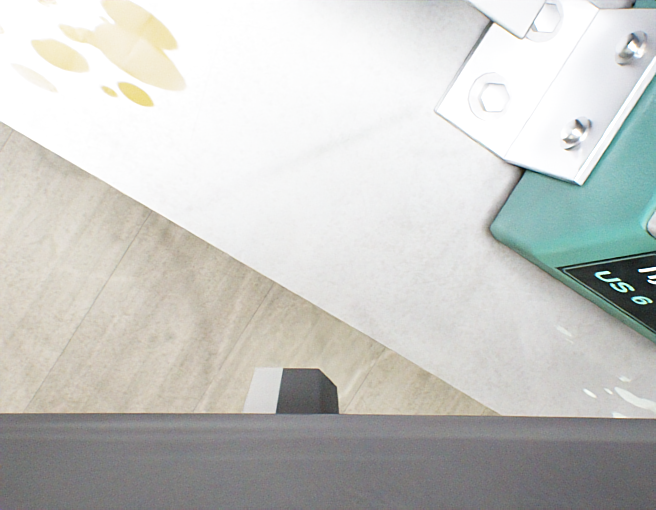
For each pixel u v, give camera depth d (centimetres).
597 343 46.2
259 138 39.9
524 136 41.8
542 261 38.5
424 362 44.0
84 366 128.1
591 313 45.8
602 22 41.3
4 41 36.6
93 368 128.5
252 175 40.1
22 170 121.1
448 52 41.3
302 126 40.3
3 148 120.0
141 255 127.1
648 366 47.2
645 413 47.7
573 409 46.6
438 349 44.1
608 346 46.4
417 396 142.0
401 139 41.5
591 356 46.3
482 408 145.3
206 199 39.8
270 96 39.7
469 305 44.0
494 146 42.2
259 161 40.1
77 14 37.1
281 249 41.1
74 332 126.9
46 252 123.8
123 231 125.8
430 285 43.3
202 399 133.4
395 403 141.3
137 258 127.0
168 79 38.4
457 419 5.2
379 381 139.9
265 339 134.0
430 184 42.3
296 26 39.4
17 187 121.3
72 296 125.8
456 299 43.8
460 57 41.5
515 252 44.1
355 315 42.6
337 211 41.4
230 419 5.2
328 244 41.6
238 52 39.0
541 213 38.7
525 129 42.1
